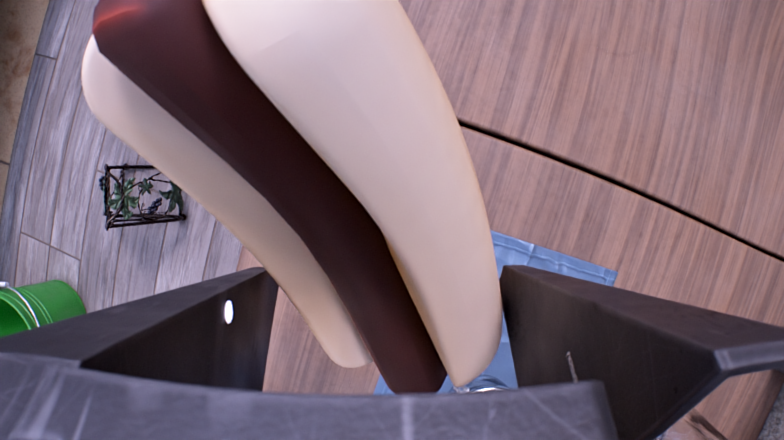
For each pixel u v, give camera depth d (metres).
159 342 0.058
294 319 0.370
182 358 0.066
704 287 0.378
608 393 0.065
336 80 0.057
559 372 0.087
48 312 1.023
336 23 0.052
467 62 0.349
